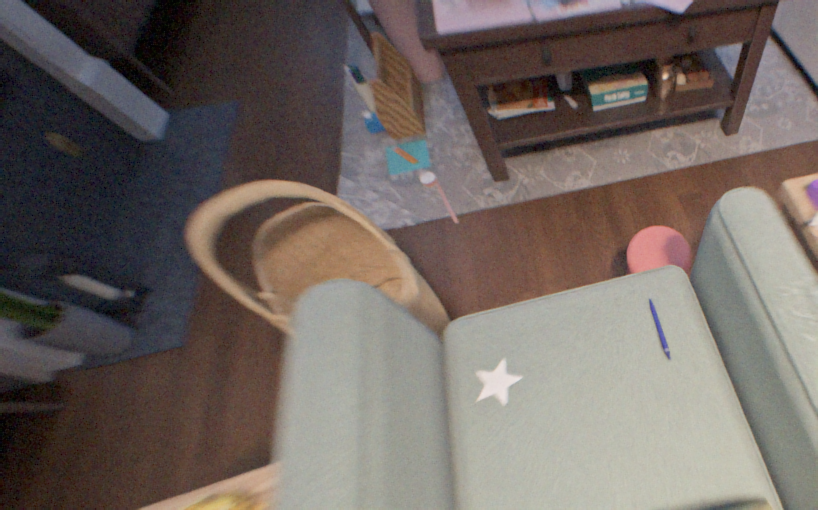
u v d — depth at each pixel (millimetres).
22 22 1031
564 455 466
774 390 415
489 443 468
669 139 1373
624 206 1242
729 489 453
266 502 366
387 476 343
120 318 1020
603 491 449
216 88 1441
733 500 448
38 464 866
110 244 1121
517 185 1258
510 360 514
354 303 382
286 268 880
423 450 416
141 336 1000
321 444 314
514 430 476
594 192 1265
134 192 1207
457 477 460
